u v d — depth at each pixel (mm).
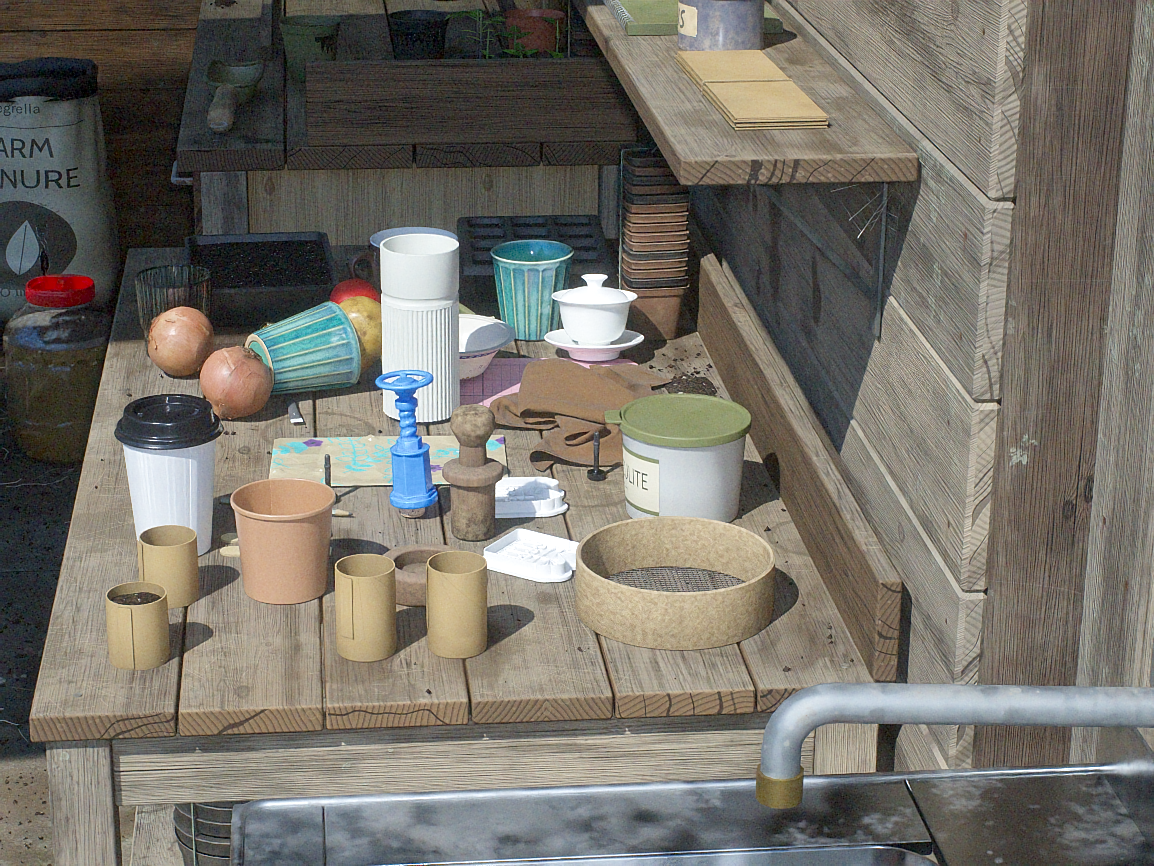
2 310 5418
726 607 2053
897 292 2016
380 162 3273
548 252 2851
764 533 2295
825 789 1667
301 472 2419
